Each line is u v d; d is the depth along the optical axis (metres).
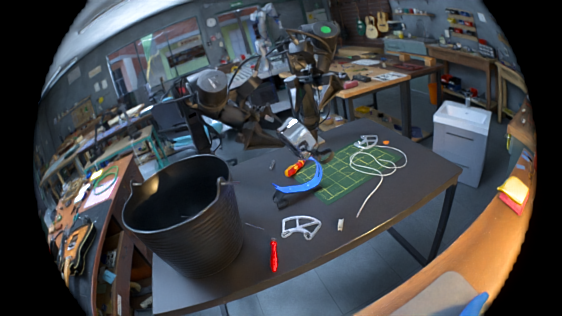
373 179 0.807
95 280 0.692
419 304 0.348
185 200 0.777
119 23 3.486
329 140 1.114
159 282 0.600
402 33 3.559
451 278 0.364
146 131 2.665
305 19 5.594
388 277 1.258
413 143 0.931
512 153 0.727
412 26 3.493
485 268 0.335
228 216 0.579
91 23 2.074
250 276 0.585
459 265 0.383
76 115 4.552
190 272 0.575
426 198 0.674
